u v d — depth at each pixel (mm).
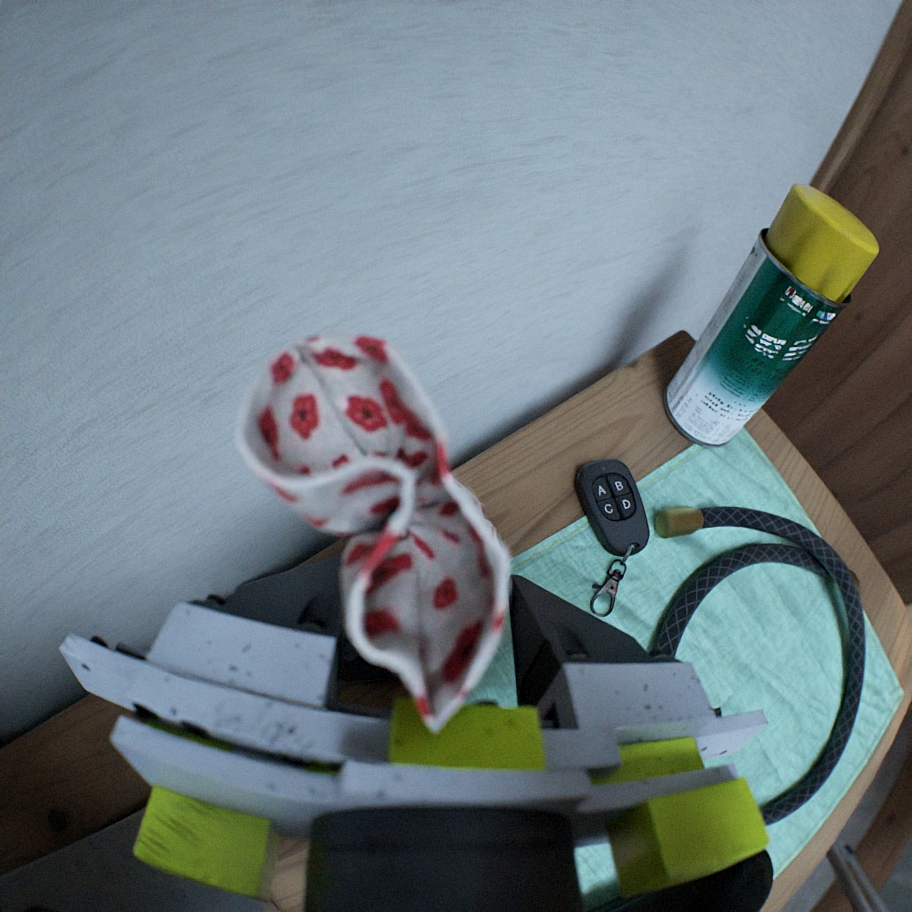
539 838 59
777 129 267
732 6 128
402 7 87
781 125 264
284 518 300
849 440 714
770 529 261
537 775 66
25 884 87
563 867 56
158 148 83
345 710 95
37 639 185
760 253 194
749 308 213
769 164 317
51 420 118
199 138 89
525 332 312
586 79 147
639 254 319
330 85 100
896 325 513
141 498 185
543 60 129
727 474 299
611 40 131
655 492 286
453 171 160
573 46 128
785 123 265
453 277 218
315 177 127
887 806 497
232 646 85
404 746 67
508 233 214
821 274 166
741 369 239
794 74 204
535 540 265
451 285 222
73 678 247
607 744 83
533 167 182
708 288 508
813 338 200
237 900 132
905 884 278
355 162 131
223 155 99
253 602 105
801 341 202
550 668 112
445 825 57
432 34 100
